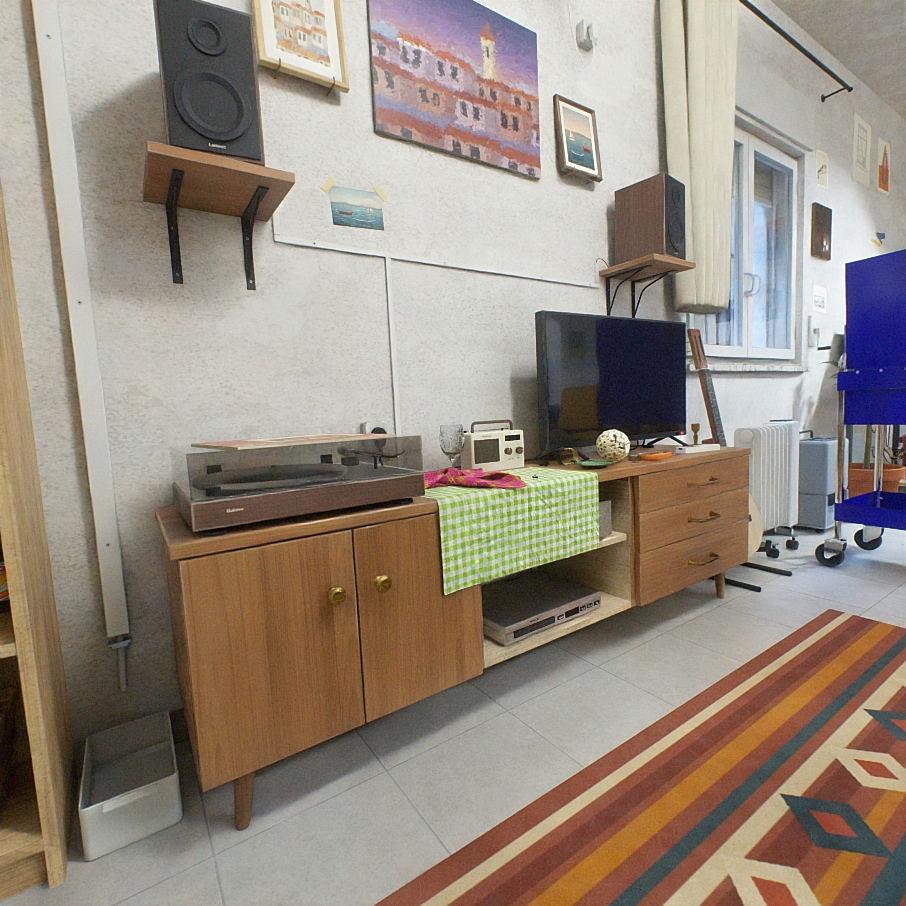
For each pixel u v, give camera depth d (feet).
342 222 4.338
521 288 5.528
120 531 3.543
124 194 3.458
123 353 3.500
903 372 6.047
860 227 10.893
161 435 3.655
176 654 3.588
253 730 2.795
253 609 2.762
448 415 5.066
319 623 2.981
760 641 4.936
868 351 6.308
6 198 3.119
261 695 2.810
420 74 4.628
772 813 2.892
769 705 3.895
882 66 10.072
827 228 9.798
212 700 2.666
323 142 4.214
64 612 3.387
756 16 8.025
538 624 4.155
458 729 3.807
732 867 2.573
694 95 6.216
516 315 5.507
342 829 2.941
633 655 4.785
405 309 4.730
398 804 3.108
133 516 3.583
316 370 4.279
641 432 5.839
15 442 2.677
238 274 3.893
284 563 2.846
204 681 2.639
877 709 3.783
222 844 2.878
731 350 8.233
